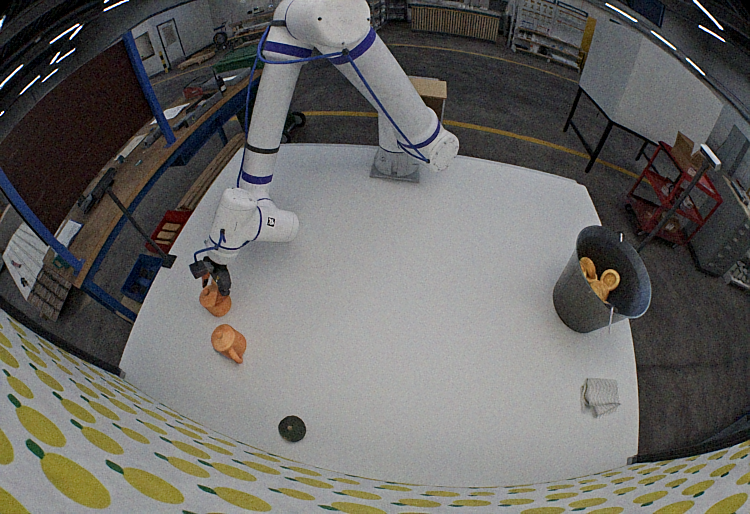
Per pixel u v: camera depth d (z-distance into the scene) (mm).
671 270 1653
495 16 4854
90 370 474
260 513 220
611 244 709
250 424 648
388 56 538
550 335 761
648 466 362
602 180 2294
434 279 886
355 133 2632
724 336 1167
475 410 662
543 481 523
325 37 406
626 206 2013
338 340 786
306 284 888
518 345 753
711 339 1204
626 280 682
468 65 4081
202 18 6846
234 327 808
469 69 3934
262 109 611
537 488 466
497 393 682
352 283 886
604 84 1720
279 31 471
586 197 1106
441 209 1050
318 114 2922
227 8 7017
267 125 642
